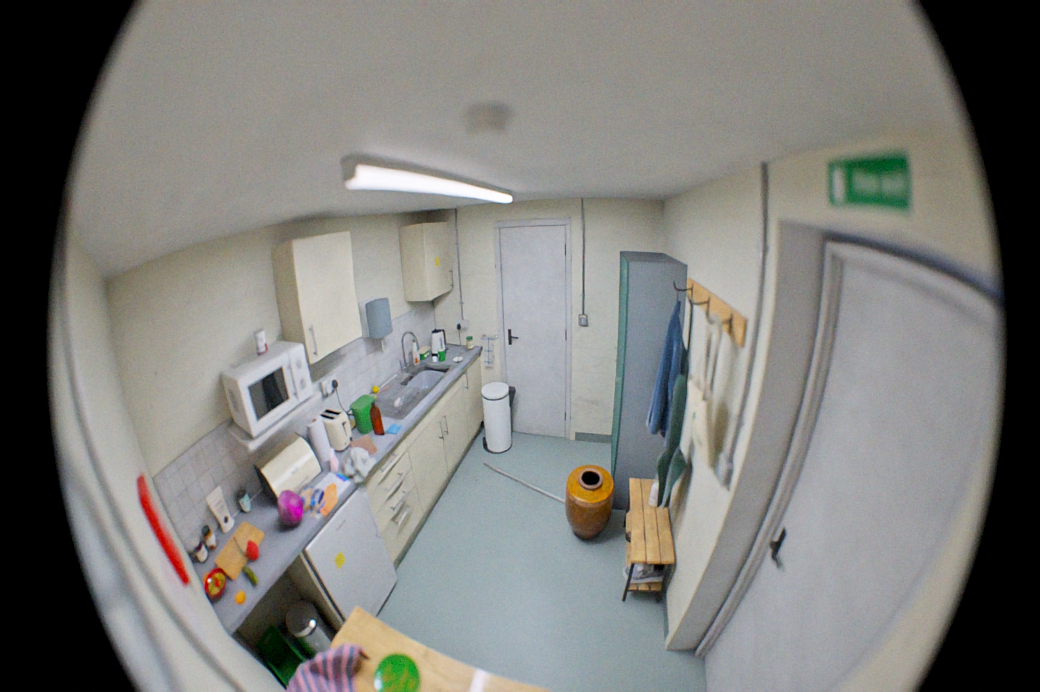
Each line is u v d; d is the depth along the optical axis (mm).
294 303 1415
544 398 3406
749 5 158
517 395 3488
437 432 2556
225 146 303
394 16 225
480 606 1749
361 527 1535
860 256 446
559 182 1735
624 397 2186
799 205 559
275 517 1146
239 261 1159
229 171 407
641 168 1200
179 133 166
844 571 397
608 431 3290
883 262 347
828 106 245
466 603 1765
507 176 1455
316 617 1163
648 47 310
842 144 324
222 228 854
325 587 1184
